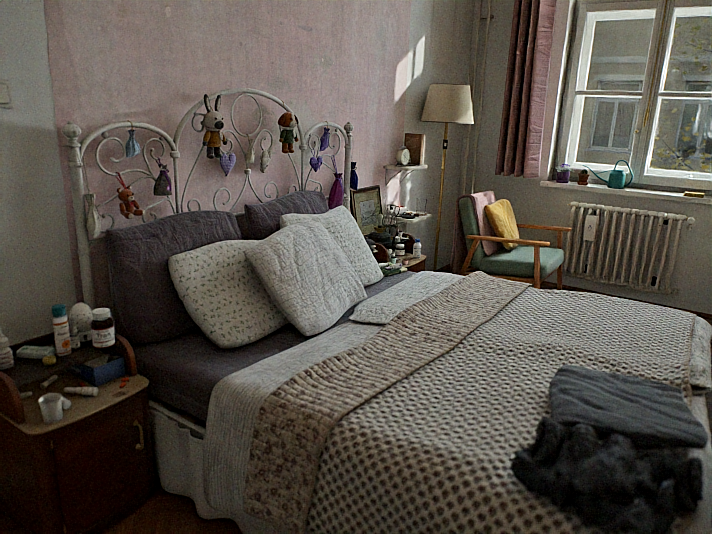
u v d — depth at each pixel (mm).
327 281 2222
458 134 4506
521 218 4457
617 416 1300
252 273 2154
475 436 1365
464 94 3636
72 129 1764
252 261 2064
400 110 3640
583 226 4192
